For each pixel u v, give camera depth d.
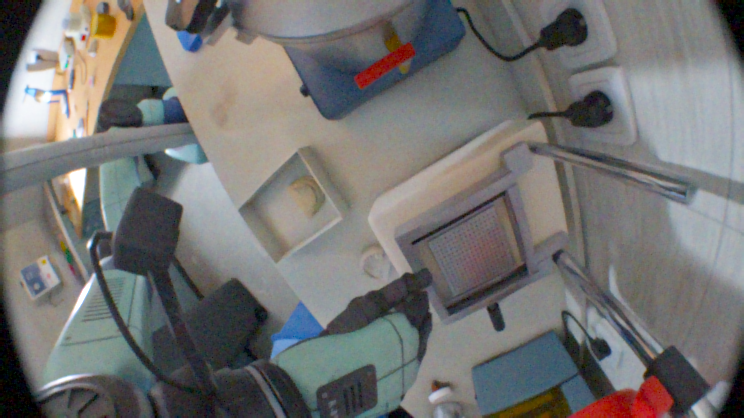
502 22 0.242
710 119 0.054
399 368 0.129
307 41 0.131
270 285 1.683
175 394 0.056
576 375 0.334
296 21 0.118
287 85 0.345
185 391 0.058
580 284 0.208
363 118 0.354
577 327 0.399
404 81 0.328
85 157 0.170
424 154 0.364
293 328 0.933
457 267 0.284
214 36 0.127
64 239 0.755
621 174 0.103
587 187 0.259
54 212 0.681
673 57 0.067
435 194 0.273
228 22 0.124
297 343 0.117
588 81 0.166
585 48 0.146
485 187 0.232
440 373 0.555
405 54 0.161
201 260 1.713
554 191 0.253
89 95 0.464
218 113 0.369
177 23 0.096
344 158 0.380
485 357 0.520
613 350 0.260
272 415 0.072
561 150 0.172
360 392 0.109
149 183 1.328
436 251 0.279
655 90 0.096
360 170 0.384
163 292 0.058
